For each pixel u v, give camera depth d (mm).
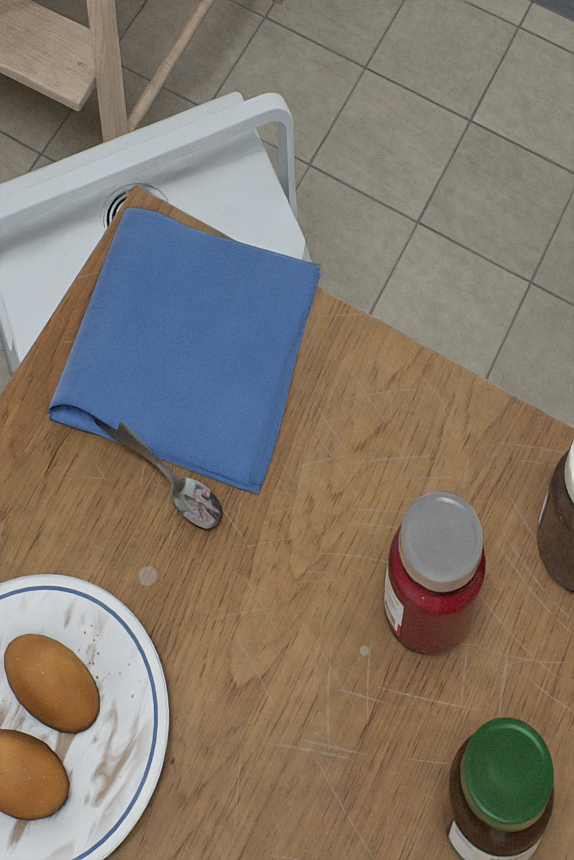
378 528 1035
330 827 937
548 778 858
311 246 2084
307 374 1094
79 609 989
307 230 2097
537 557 1025
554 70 2239
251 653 992
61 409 1075
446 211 2113
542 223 2104
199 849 930
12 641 973
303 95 2214
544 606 1008
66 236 1601
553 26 2281
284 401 1080
